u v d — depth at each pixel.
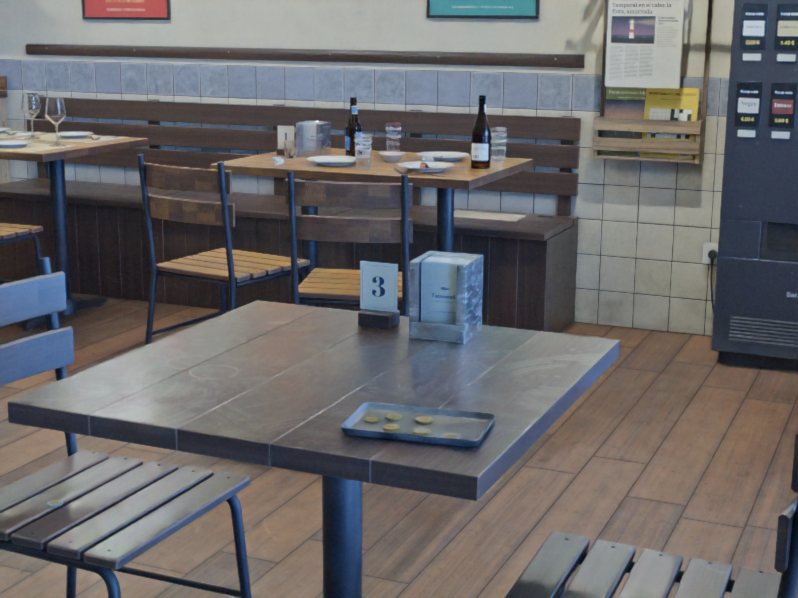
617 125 4.967
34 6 6.116
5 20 6.204
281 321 2.193
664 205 5.075
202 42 5.781
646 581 1.858
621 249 5.185
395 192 3.618
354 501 1.933
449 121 5.323
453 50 5.300
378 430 1.612
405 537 3.118
